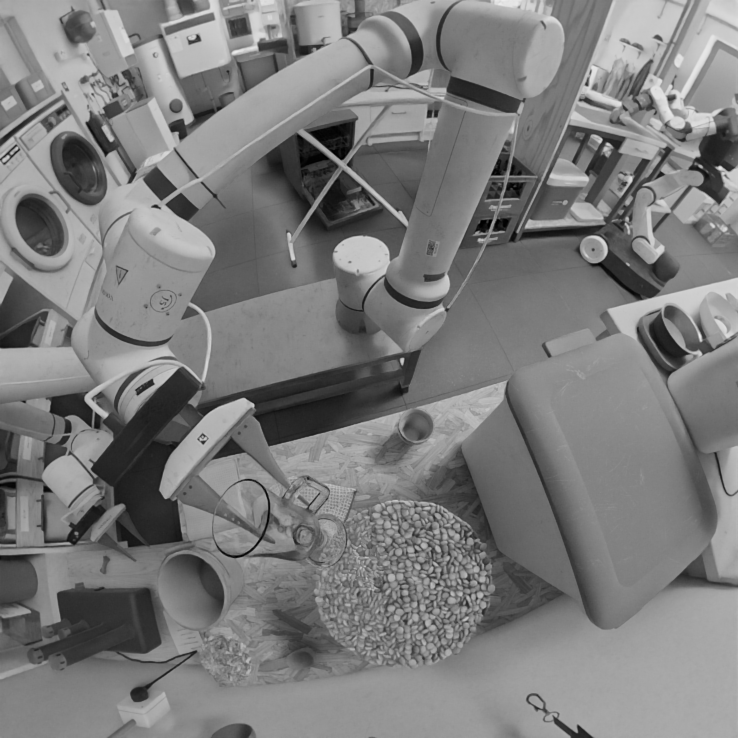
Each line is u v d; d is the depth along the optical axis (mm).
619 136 1020
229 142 271
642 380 348
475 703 304
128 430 195
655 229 1900
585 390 344
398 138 2380
